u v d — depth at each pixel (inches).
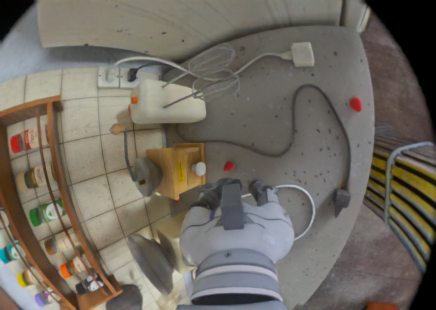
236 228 3.54
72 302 7.91
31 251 5.28
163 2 4.14
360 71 3.02
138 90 7.87
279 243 3.40
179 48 10.59
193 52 11.63
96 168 12.29
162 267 10.69
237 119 11.23
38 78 4.63
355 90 3.98
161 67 15.35
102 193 13.24
